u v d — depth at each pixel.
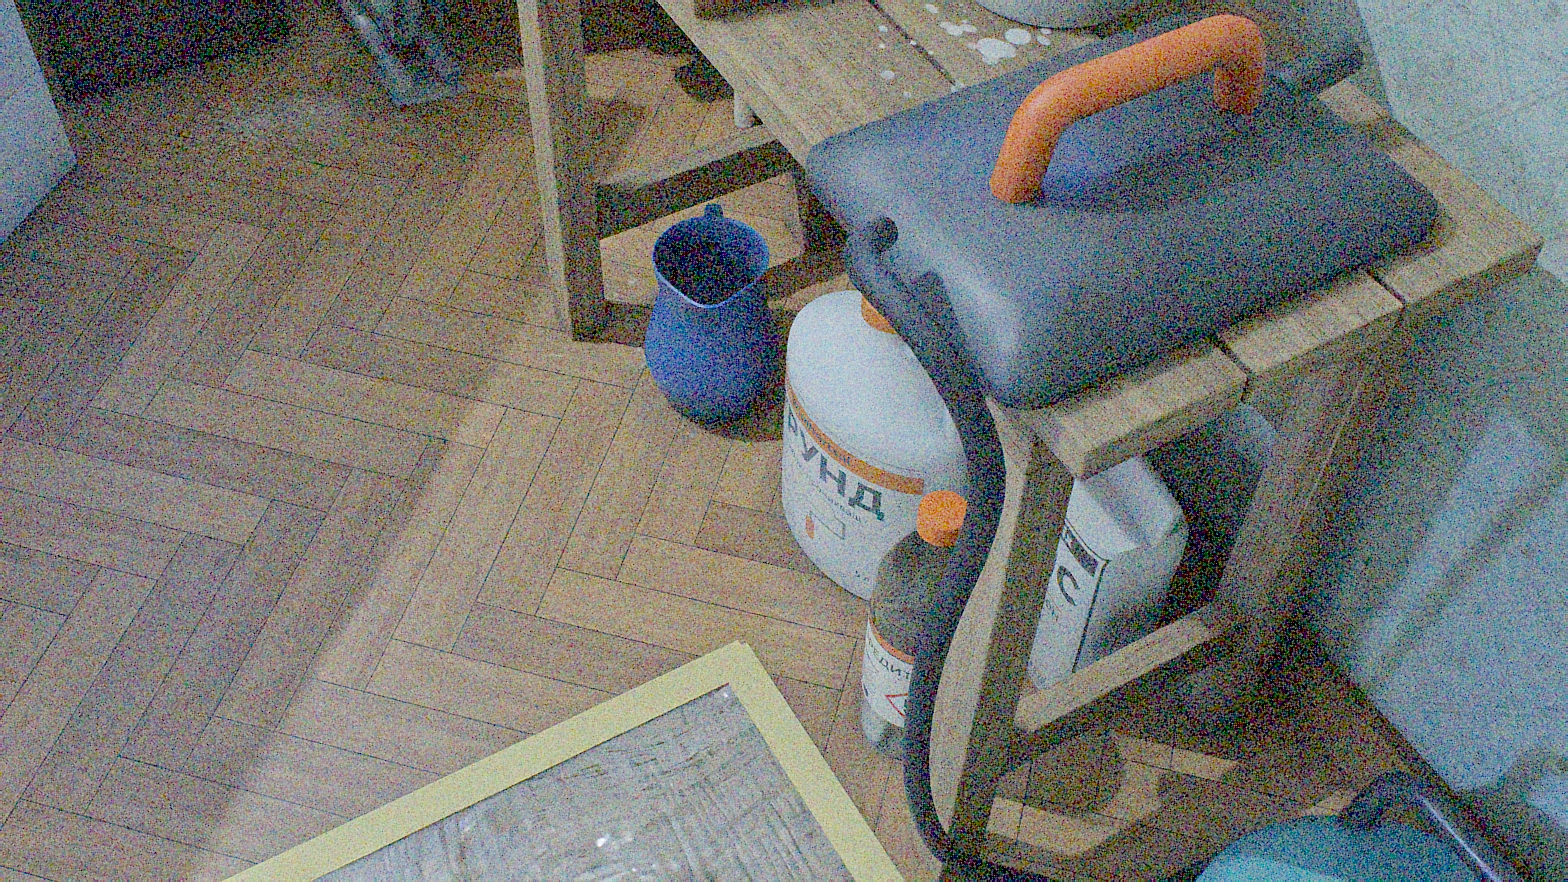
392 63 1.697
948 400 0.683
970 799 1.074
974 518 0.722
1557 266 0.883
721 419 1.420
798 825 1.183
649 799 1.192
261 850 1.162
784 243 1.576
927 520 1.035
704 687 1.252
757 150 1.450
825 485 1.239
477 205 1.602
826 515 1.263
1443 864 0.975
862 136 0.827
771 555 1.337
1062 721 1.085
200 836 1.168
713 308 1.295
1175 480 1.295
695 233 1.368
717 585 1.317
